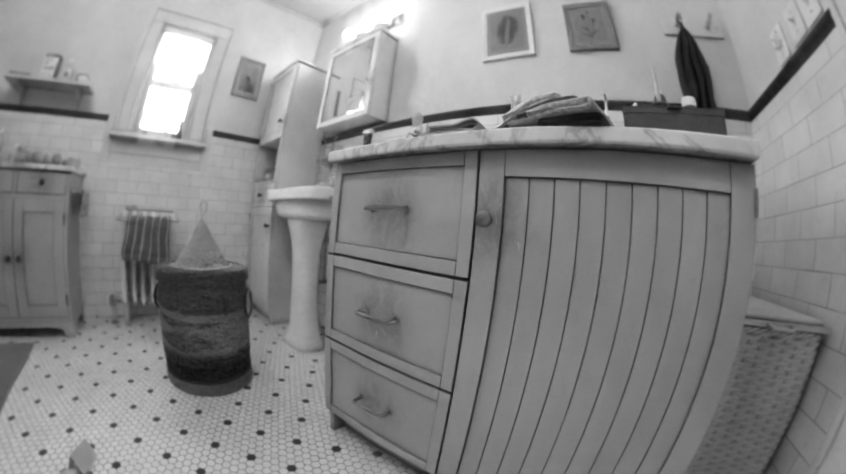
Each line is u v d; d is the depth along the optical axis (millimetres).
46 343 588
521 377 467
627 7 725
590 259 405
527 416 451
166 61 1222
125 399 599
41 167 575
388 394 662
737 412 263
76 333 783
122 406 560
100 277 1083
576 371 405
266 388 1006
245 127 1812
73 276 835
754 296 476
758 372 248
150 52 1095
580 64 912
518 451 451
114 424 469
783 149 314
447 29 1316
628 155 357
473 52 1226
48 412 327
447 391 565
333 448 740
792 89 221
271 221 1691
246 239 1935
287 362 1276
